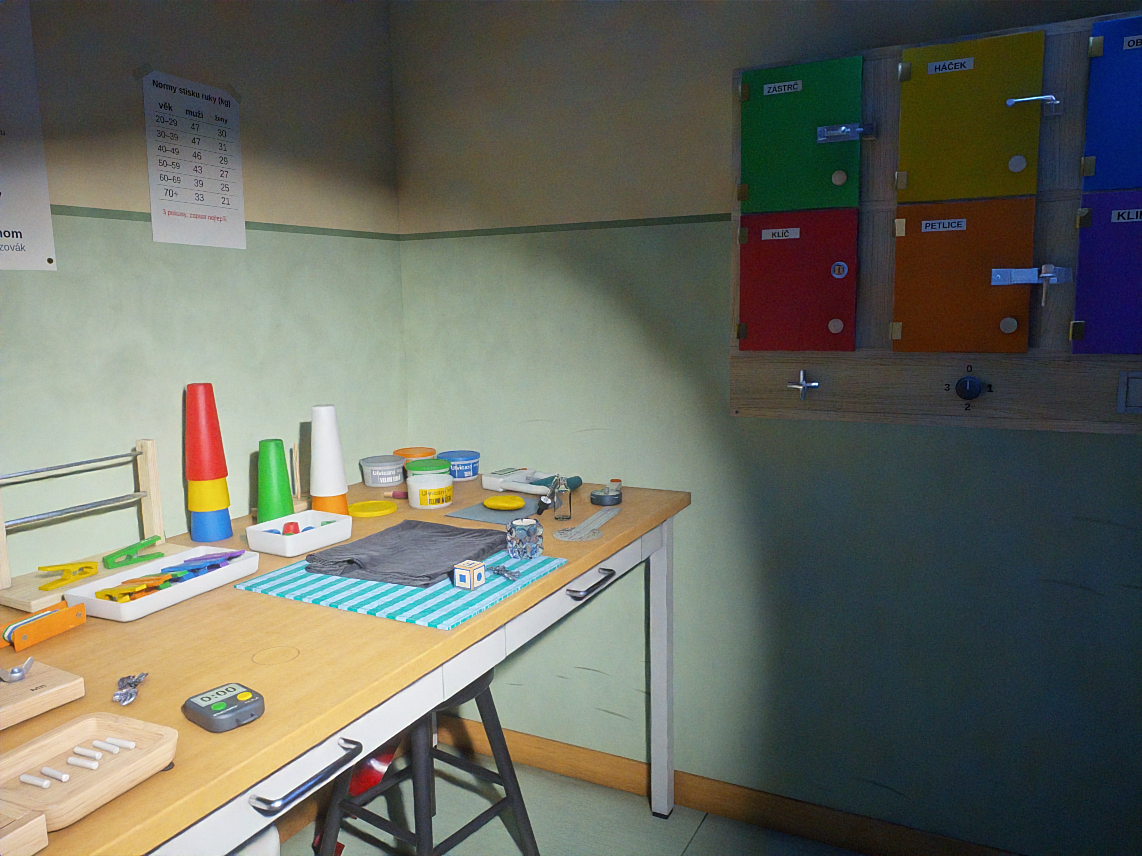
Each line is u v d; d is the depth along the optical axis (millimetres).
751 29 1695
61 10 1382
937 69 1462
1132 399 1410
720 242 1782
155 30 1530
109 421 1490
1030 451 1574
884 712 1762
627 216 1867
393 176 2120
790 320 1634
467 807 2012
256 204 1749
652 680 1913
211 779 779
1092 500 1539
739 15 1702
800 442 1764
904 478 1681
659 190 1826
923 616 1700
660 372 1883
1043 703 1622
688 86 1768
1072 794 1621
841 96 1538
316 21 1869
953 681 1691
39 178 1362
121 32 1474
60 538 1424
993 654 1651
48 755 794
